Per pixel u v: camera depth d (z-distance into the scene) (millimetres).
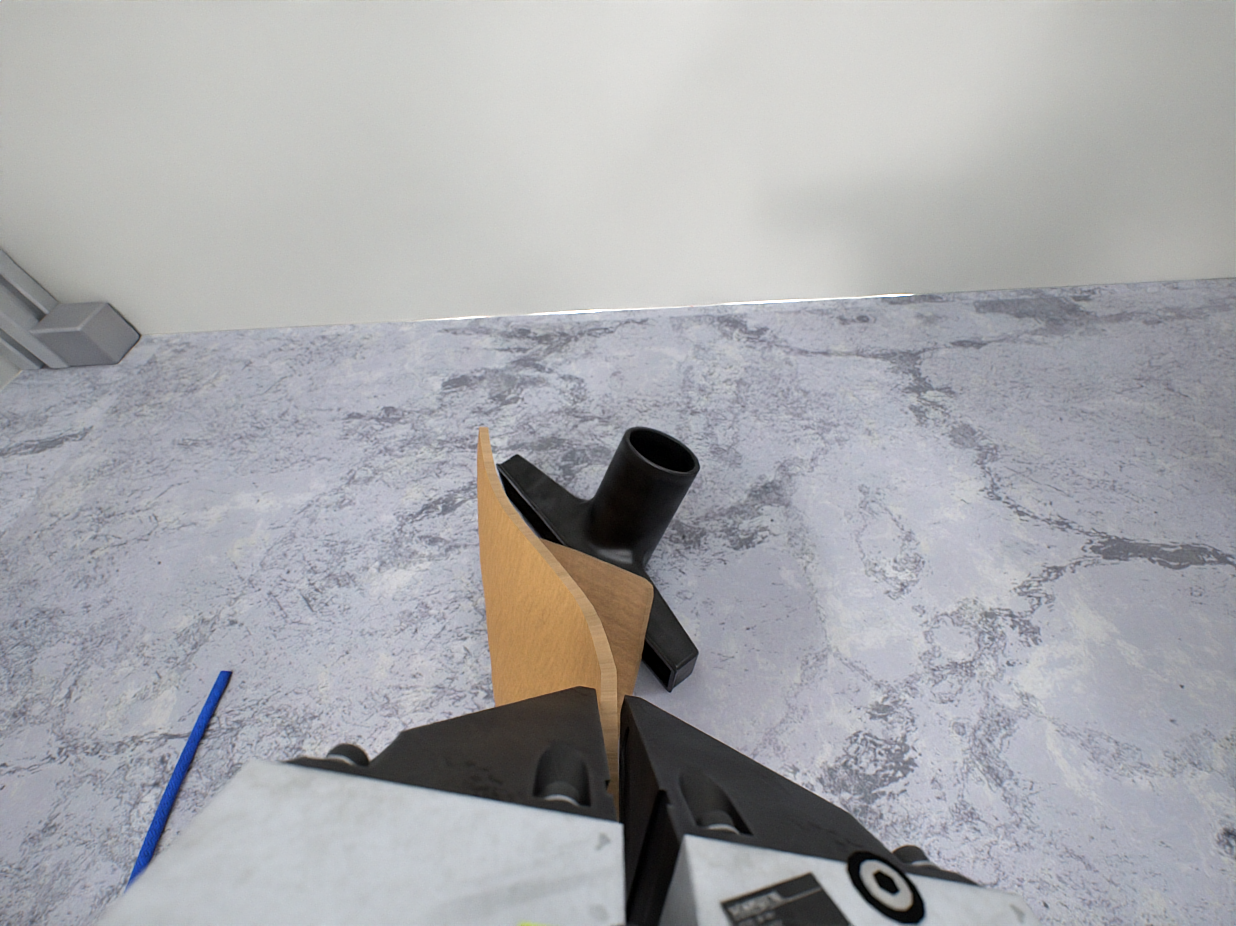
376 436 345
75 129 308
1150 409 330
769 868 56
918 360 368
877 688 235
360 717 237
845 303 414
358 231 363
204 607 274
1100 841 197
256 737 233
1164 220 372
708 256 386
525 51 283
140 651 261
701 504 300
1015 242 383
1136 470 302
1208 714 222
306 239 367
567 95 300
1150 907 185
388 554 289
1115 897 187
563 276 396
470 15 270
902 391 350
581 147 323
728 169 336
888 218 365
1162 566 264
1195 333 373
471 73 291
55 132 309
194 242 366
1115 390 341
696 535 288
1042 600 256
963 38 283
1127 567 265
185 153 320
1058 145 329
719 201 353
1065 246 386
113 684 251
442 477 321
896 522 287
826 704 231
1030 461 309
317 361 397
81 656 260
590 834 55
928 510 291
